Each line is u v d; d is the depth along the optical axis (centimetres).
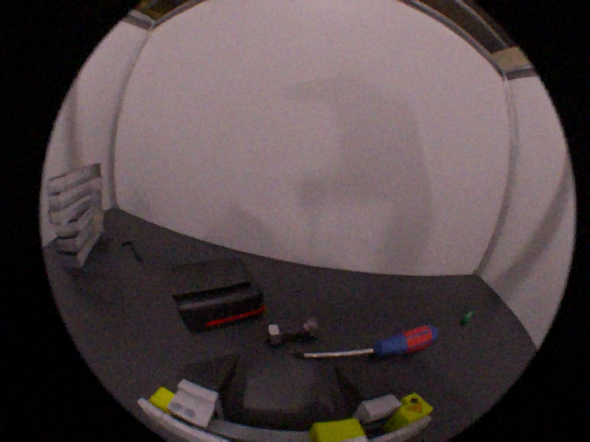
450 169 23.9
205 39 17.1
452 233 27.8
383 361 12.8
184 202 28.7
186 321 11.4
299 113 23.2
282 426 5.1
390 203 26.8
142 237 24.3
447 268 30.7
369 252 29.8
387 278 29.8
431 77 18.5
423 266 30.5
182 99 22.0
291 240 29.7
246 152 25.4
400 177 25.3
